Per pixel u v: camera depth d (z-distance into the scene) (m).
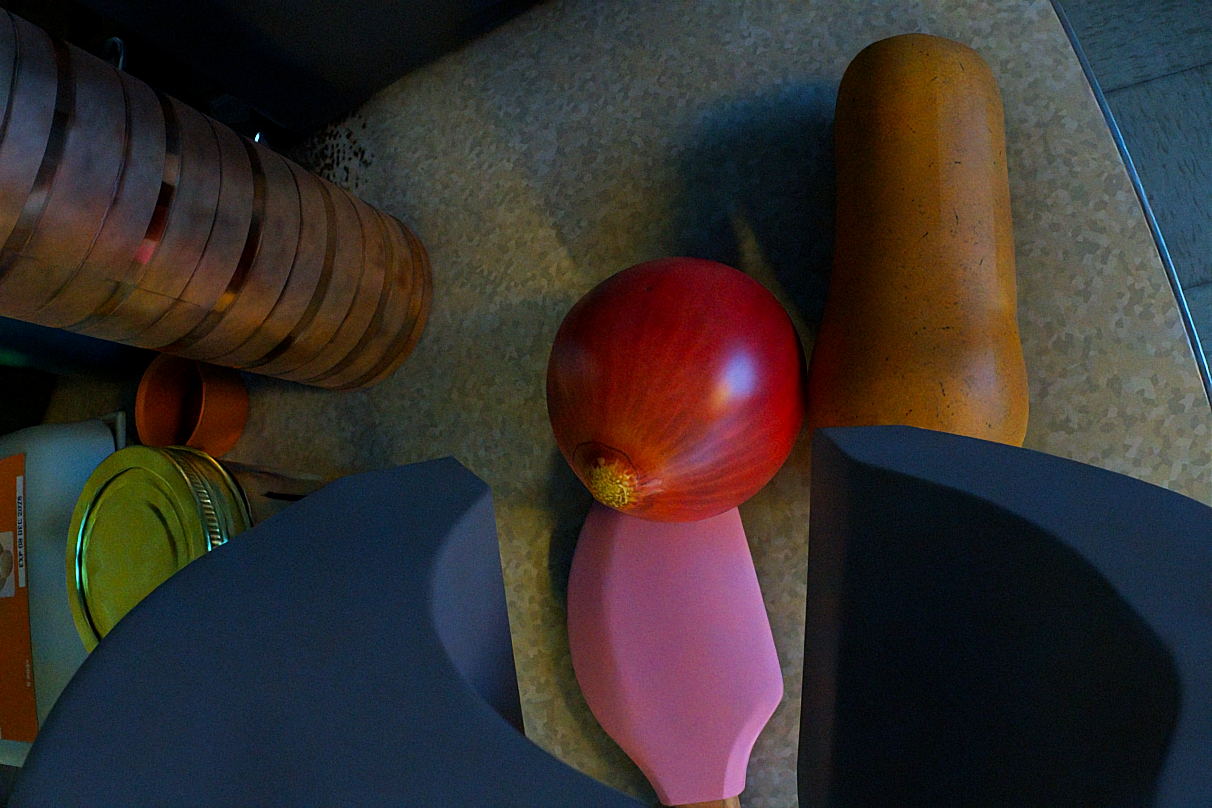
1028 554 0.056
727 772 0.236
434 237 0.317
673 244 0.279
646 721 0.247
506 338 0.299
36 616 0.285
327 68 0.296
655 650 0.249
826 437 0.095
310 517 0.075
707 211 0.276
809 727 0.110
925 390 0.187
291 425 0.333
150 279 0.204
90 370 0.351
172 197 0.200
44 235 0.172
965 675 0.066
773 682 0.238
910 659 0.074
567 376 0.209
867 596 0.080
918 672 0.073
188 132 0.207
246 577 0.058
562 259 0.294
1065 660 0.051
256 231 0.228
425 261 0.311
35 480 0.295
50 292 0.185
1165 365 0.217
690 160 0.281
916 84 0.207
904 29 0.258
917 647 0.073
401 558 0.059
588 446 0.201
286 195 0.241
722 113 0.279
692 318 0.200
